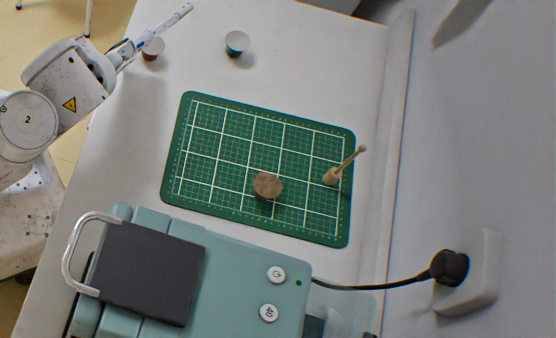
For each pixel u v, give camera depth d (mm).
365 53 982
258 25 999
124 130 903
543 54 591
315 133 910
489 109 656
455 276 579
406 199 785
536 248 514
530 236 526
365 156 899
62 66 676
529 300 502
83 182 863
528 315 498
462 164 675
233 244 580
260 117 918
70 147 1914
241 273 567
